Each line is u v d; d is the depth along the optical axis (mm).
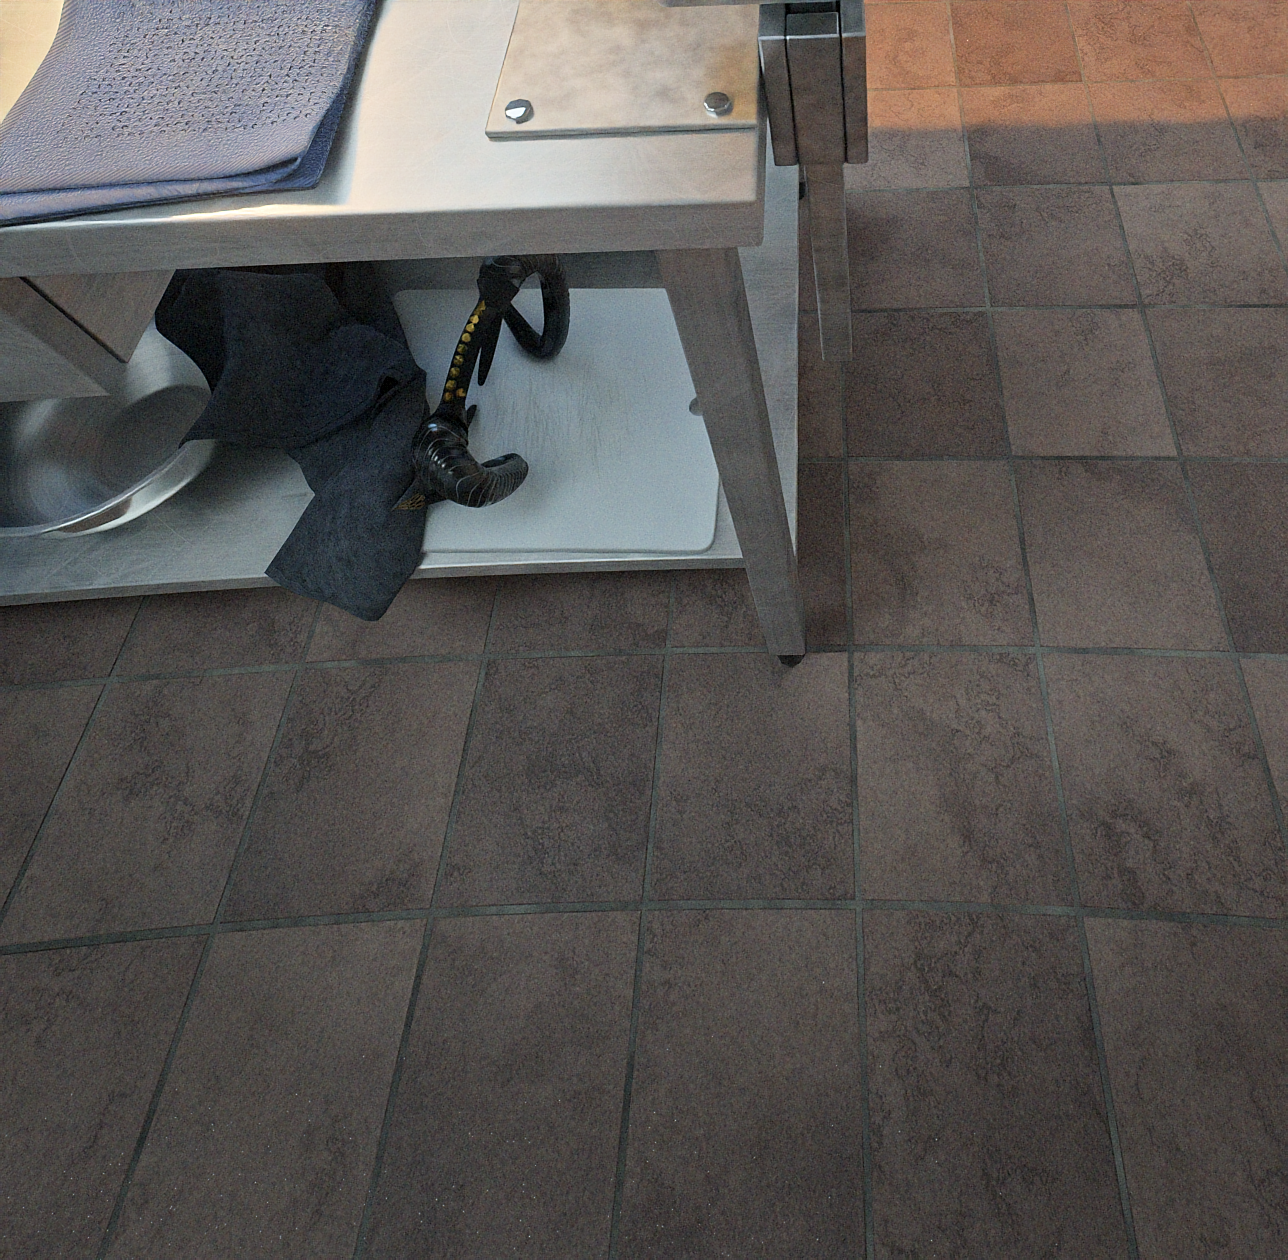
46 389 635
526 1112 957
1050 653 1145
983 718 1109
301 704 1164
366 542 1007
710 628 1179
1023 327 1395
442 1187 937
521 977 1009
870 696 1127
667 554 1020
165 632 1224
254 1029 1007
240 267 1257
